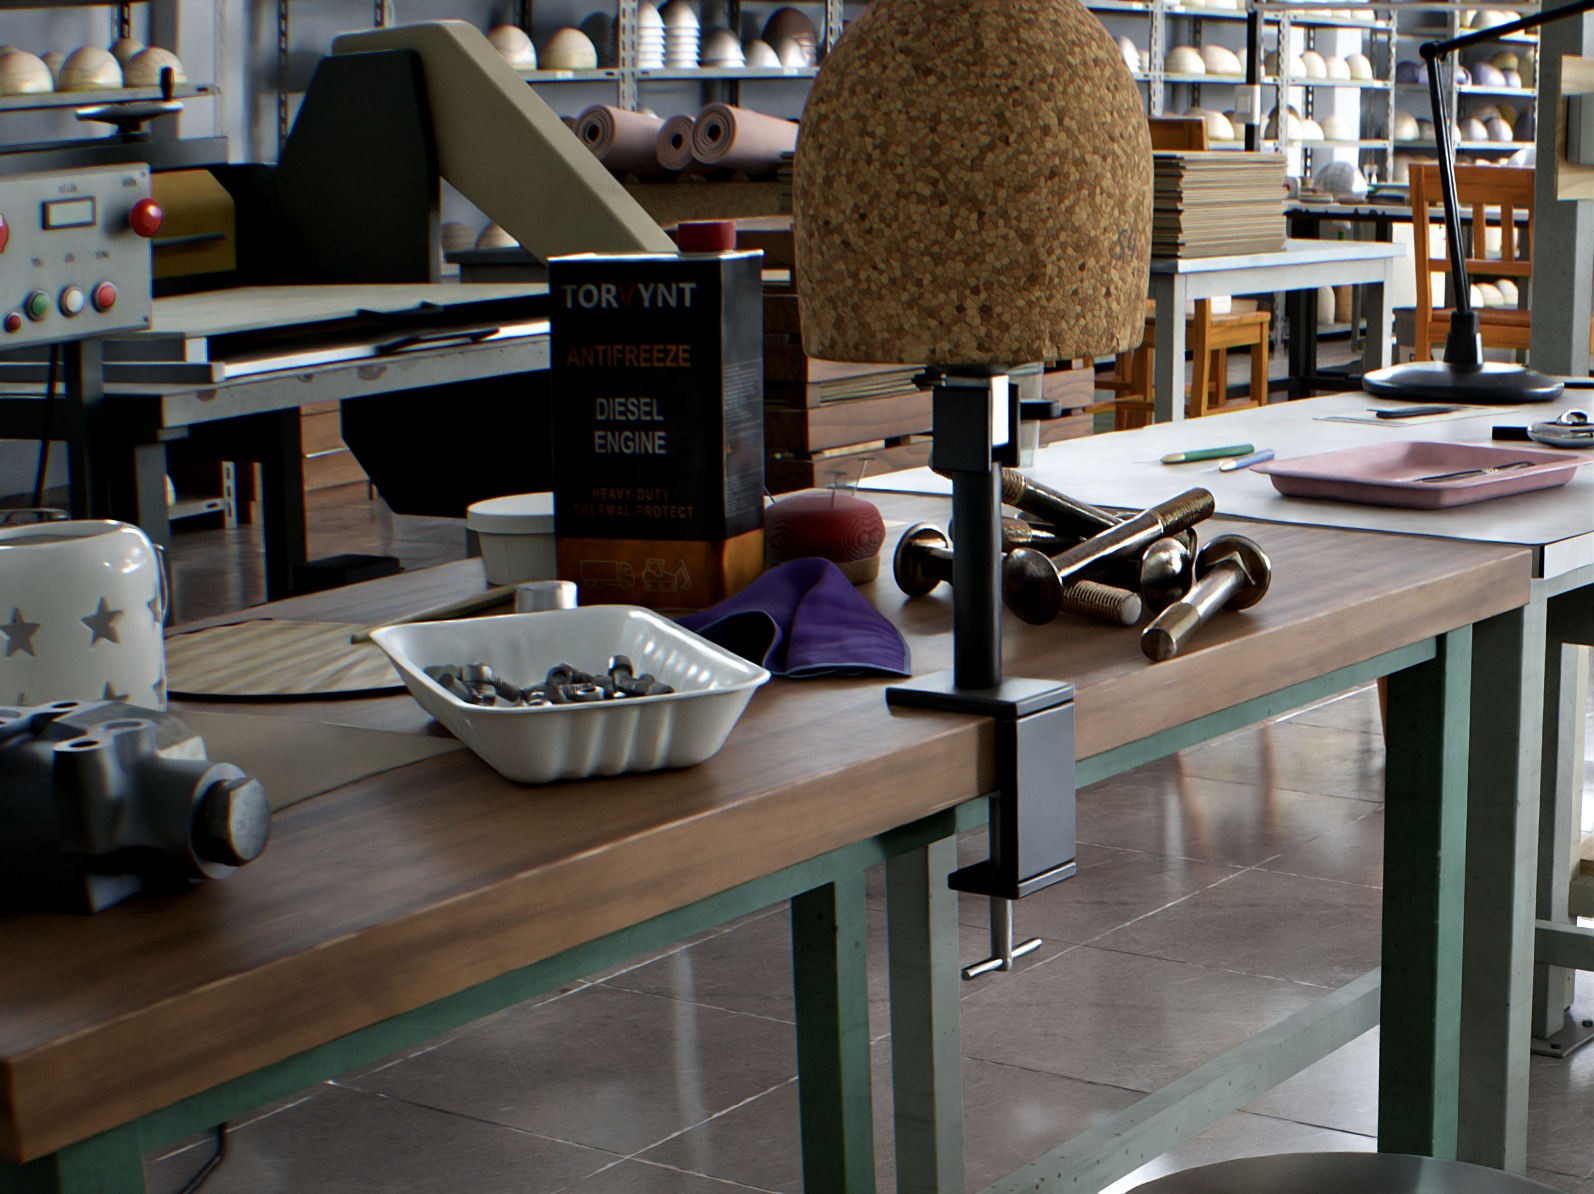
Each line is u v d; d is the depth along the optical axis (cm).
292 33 738.6
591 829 104.9
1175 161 485.0
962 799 123.8
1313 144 1184.3
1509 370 265.0
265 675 131.7
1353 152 1307.5
